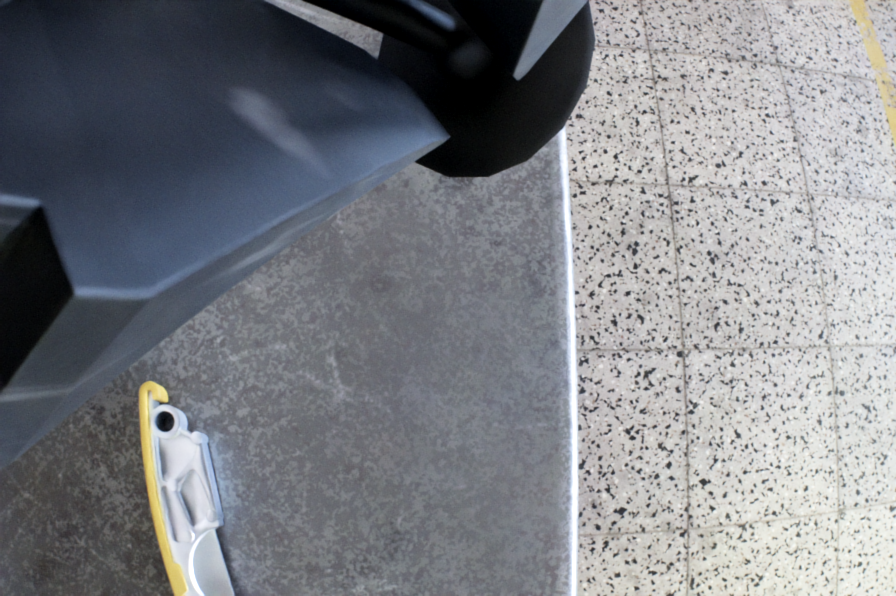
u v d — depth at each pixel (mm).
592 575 1007
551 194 236
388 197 236
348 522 204
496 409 215
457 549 202
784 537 1015
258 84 63
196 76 55
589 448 1067
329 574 199
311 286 226
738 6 1332
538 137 105
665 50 1290
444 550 202
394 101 89
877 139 1241
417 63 115
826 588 984
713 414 1081
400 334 222
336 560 201
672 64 1280
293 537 203
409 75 117
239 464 209
